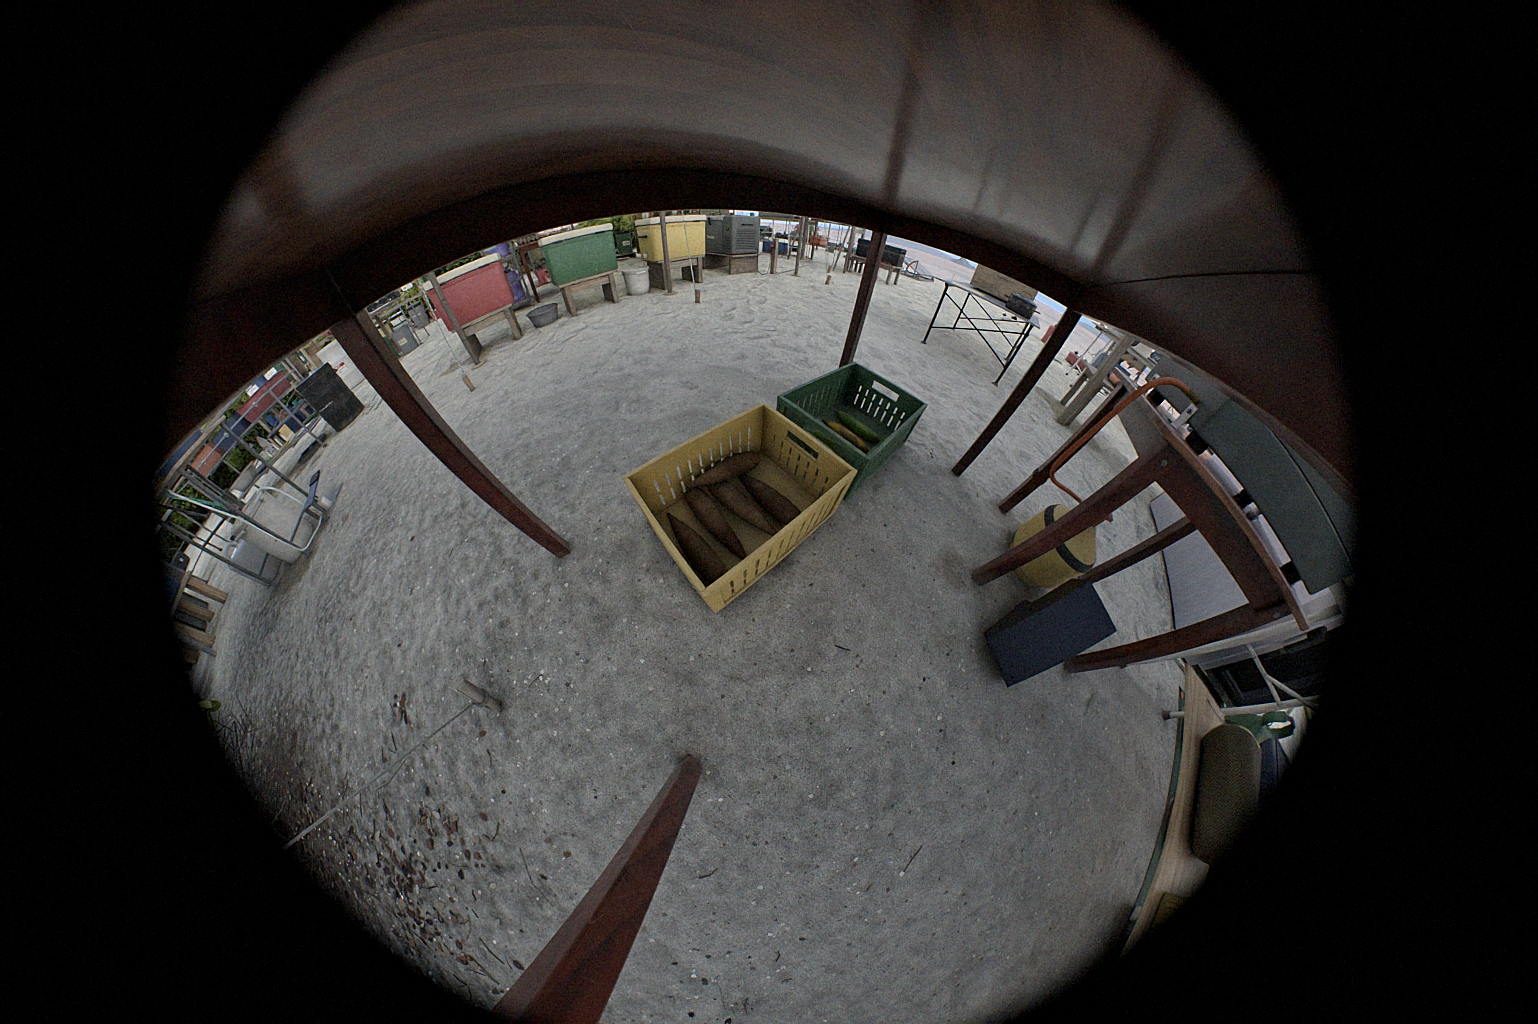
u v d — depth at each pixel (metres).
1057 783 0.223
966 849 0.189
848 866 0.212
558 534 0.639
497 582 0.526
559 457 0.814
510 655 0.424
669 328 1.516
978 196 0.158
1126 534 0.694
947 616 0.552
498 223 0.167
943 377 1.357
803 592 0.597
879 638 0.528
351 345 0.104
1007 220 0.190
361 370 0.126
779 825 0.280
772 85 0.062
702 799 0.308
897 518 0.735
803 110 0.087
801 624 0.550
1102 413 0.388
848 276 3.235
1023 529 0.609
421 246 0.118
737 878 0.201
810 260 4.067
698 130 0.122
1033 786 0.242
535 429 0.901
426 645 0.368
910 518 0.737
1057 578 0.479
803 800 0.313
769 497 0.674
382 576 0.430
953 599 0.579
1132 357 1.849
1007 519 0.741
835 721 0.417
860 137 0.114
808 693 0.456
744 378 1.146
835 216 0.477
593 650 0.473
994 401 1.269
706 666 0.483
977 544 0.683
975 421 1.100
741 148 0.171
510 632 0.457
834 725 0.412
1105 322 0.162
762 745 0.386
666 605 0.559
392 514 0.575
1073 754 0.256
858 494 0.782
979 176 0.112
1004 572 0.514
